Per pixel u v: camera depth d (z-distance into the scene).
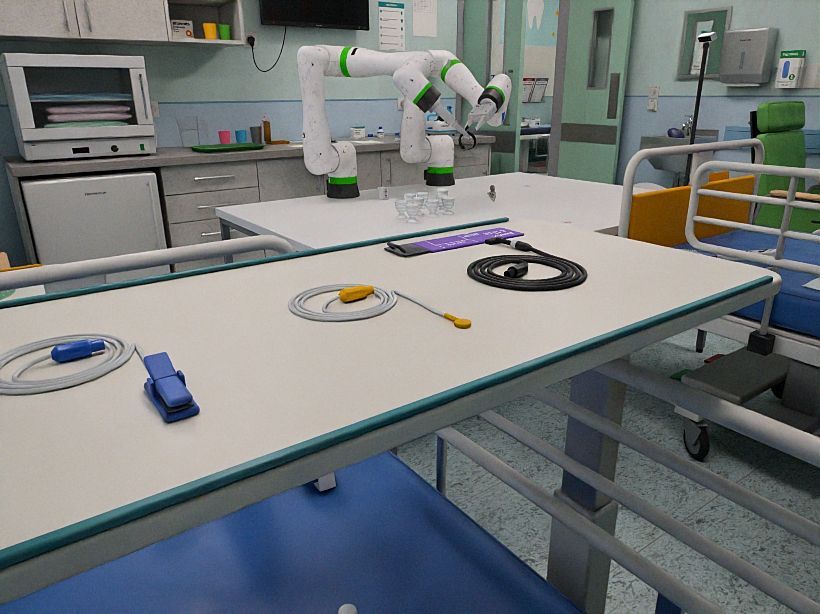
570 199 2.699
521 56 4.029
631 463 2.033
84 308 0.562
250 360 0.450
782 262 1.593
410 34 4.169
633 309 0.548
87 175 2.742
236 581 0.807
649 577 0.698
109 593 0.788
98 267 1.085
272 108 3.743
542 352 0.459
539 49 7.734
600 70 5.065
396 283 0.628
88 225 2.739
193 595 0.785
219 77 3.511
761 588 0.588
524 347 0.468
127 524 0.281
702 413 0.599
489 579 0.806
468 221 2.261
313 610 0.760
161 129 3.404
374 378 0.420
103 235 2.787
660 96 4.674
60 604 0.771
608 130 4.892
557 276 0.629
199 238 3.118
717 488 0.605
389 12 4.027
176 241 3.054
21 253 3.170
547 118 8.153
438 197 2.401
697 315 0.545
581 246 0.770
